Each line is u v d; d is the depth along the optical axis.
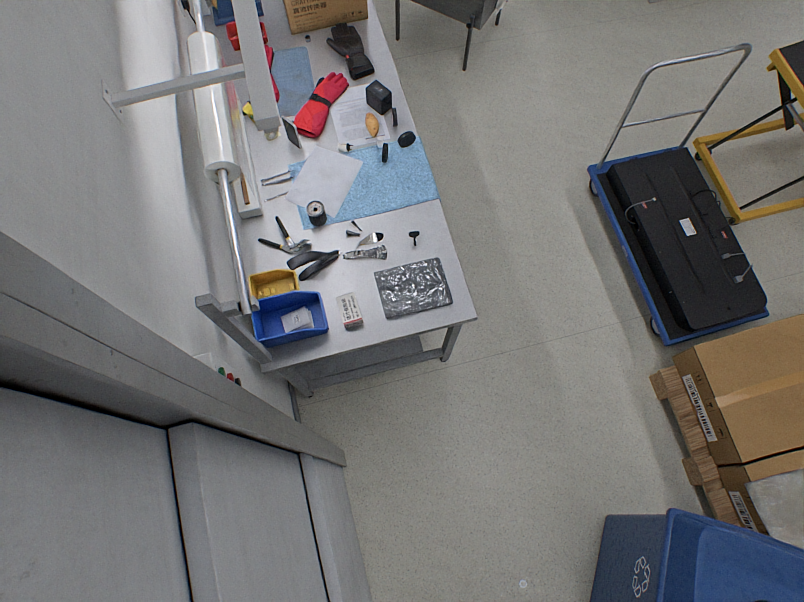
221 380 0.762
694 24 3.412
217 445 0.874
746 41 3.359
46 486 0.476
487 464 2.472
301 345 1.839
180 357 0.617
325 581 1.487
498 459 2.480
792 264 2.824
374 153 2.101
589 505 2.411
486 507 2.409
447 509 2.406
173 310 1.177
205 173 1.437
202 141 1.440
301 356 1.826
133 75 1.269
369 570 2.319
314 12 2.236
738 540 1.579
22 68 0.766
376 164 2.084
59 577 0.467
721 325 2.507
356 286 1.914
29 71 0.781
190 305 1.310
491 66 3.269
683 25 3.410
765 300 2.436
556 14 3.429
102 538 0.542
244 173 2.001
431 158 3.040
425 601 2.276
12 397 0.460
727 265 2.496
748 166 3.037
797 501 2.080
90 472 0.553
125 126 1.136
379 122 2.156
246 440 1.063
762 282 2.787
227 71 1.092
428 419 2.541
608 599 2.067
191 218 1.519
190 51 1.551
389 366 2.445
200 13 1.644
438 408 2.559
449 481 2.446
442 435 2.516
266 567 0.967
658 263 2.521
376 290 1.909
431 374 2.615
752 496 2.116
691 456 2.367
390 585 2.298
